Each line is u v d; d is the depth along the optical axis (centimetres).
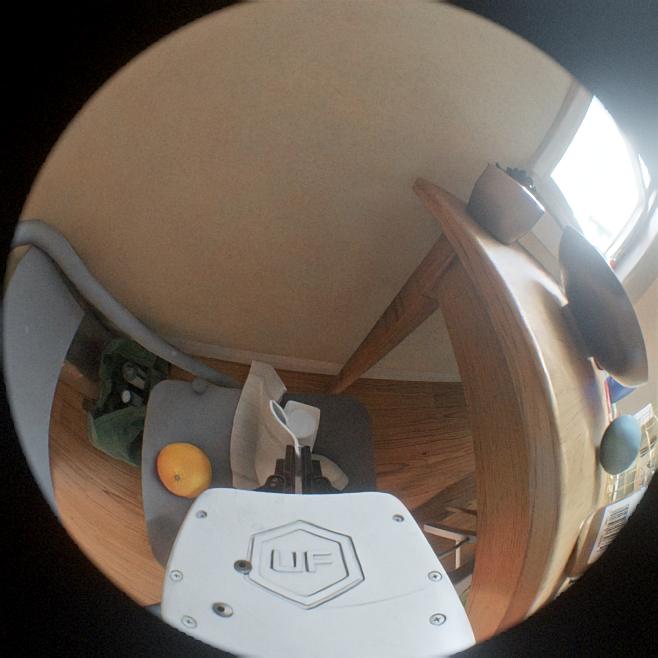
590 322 11.3
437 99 13.5
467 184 24.0
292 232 32.8
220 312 50.4
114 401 38.2
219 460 22.7
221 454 23.3
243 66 8.4
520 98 8.0
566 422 6.0
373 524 6.0
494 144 17.0
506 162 18.9
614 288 6.9
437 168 22.7
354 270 40.7
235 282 41.8
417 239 34.2
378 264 39.4
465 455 81.2
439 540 53.9
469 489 71.2
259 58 7.9
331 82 12.8
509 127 13.5
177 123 12.6
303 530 5.5
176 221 27.0
